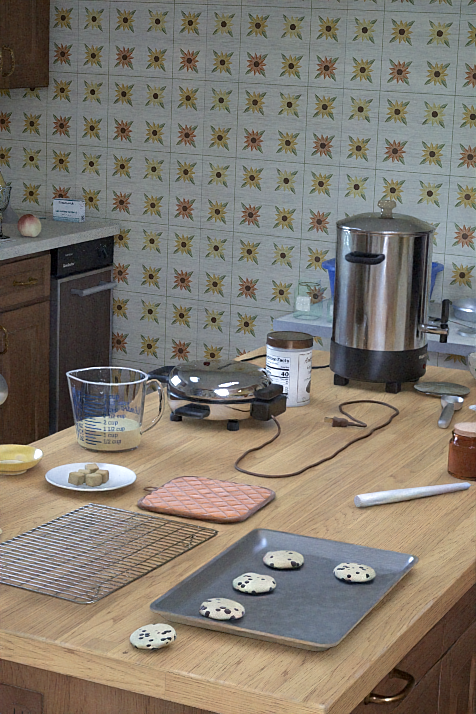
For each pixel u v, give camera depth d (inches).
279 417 120.85
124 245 225.85
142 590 83.88
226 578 86.01
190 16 214.49
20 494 99.48
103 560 88.20
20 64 218.49
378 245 126.80
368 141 206.45
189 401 116.27
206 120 216.35
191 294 222.48
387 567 88.44
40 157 229.39
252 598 83.21
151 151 221.06
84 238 216.76
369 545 92.39
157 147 220.51
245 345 220.17
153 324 226.16
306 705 71.05
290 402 124.19
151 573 86.46
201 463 107.82
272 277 216.35
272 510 98.22
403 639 79.89
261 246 216.21
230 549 88.27
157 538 92.22
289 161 211.99
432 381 134.75
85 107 224.47
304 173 211.34
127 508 97.53
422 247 127.92
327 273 212.58
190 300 222.73
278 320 190.00
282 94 210.62
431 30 199.86
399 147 204.70
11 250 200.55
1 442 206.75
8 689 80.32
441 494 102.82
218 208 218.05
